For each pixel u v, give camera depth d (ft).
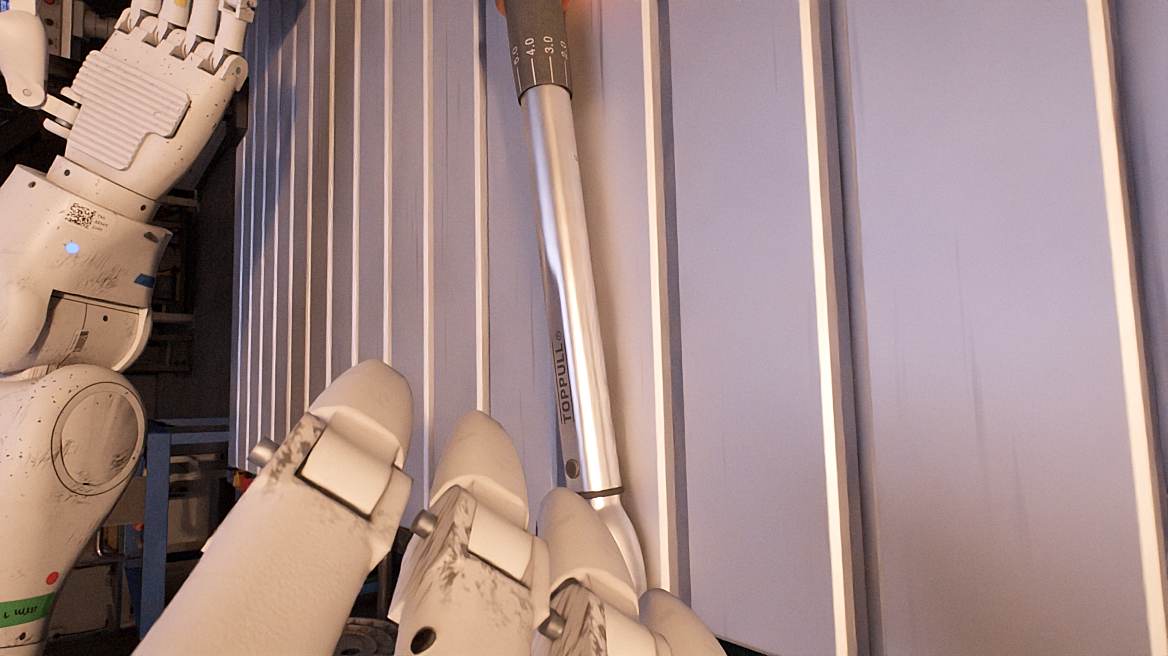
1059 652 0.343
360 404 0.260
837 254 0.480
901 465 0.413
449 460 0.304
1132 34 0.360
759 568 0.496
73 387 1.137
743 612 0.506
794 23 0.490
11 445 1.061
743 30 0.529
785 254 0.489
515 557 0.251
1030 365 0.359
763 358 0.501
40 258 1.099
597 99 0.680
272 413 1.799
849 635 0.446
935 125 0.405
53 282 1.115
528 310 0.770
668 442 0.593
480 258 0.880
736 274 0.525
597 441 0.597
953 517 0.388
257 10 2.195
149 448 4.714
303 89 1.651
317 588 0.171
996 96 0.378
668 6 0.647
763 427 0.498
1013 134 0.371
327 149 1.461
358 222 1.301
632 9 0.641
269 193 1.923
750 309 0.513
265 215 1.956
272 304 1.838
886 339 0.425
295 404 1.598
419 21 1.067
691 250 0.565
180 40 1.232
